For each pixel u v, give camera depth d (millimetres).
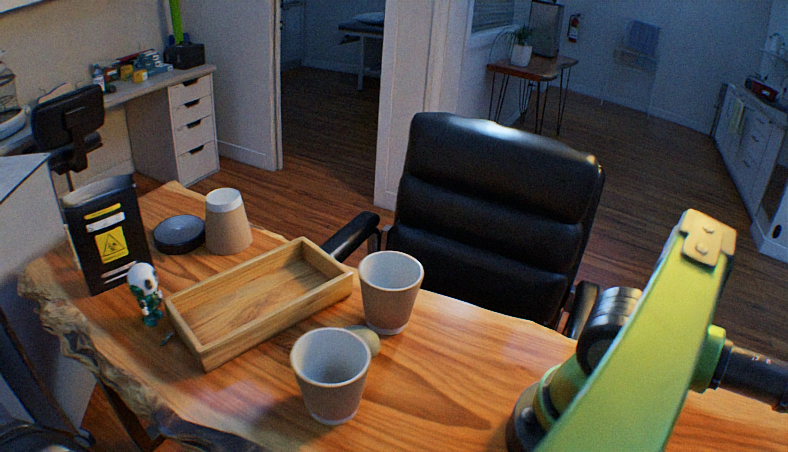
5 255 838
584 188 984
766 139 2740
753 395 341
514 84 3849
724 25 4250
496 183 1059
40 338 976
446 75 2301
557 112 4701
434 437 580
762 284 2183
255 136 2891
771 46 3589
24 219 931
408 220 1204
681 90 4965
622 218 2755
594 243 2470
